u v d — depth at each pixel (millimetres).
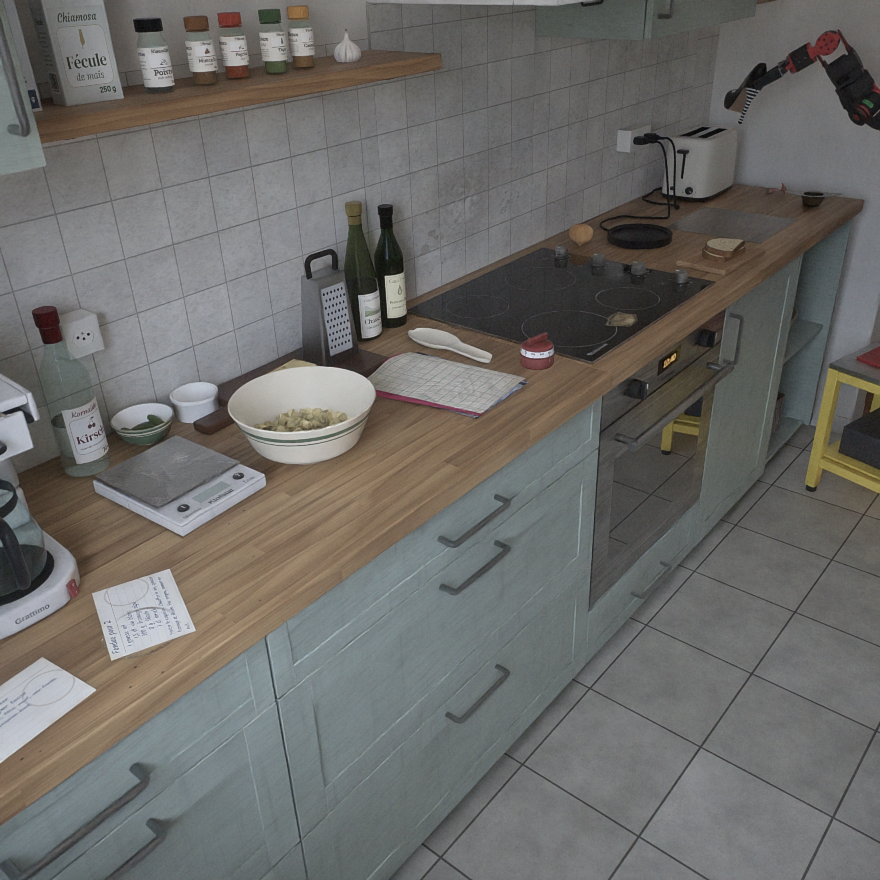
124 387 1593
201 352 1703
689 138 2766
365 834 1576
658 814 1912
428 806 1736
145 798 1112
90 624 1146
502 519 1617
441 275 2212
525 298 2112
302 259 1834
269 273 1776
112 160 1450
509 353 1849
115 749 1048
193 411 1608
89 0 1238
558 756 2053
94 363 1533
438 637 1571
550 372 1761
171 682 1058
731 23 2979
